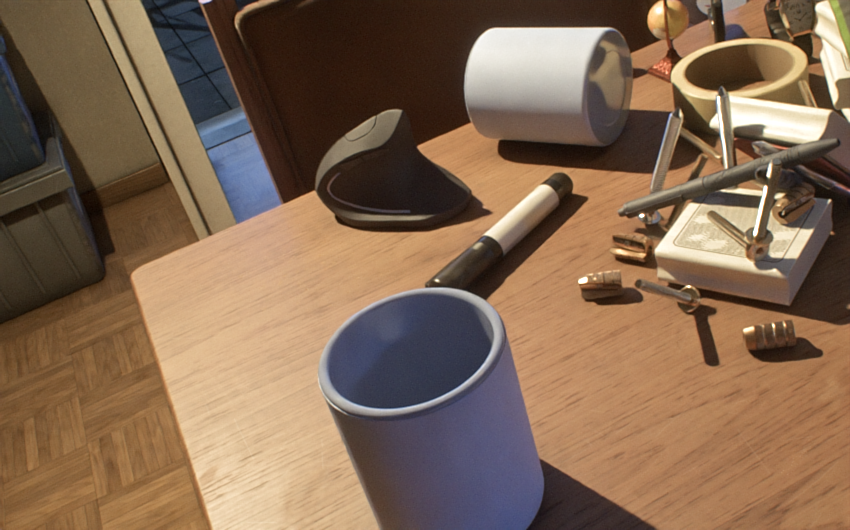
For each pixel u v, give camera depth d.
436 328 0.457
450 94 0.867
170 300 0.687
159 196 2.558
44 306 2.235
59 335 2.116
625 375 0.514
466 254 0.606
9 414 1.922
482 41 0.712
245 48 0.801
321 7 0.804
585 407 0.502
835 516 0.413
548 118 0.684
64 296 2.250
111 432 1.796
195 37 3.575
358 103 0.843
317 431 0.537
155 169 2.585
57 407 1.901
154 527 1.568
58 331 2.131
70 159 2.495
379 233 0.691
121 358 1.985
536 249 0.628
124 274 2.265
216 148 2.718
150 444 1.740
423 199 0.685
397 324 0.455
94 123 2.478
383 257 0.665
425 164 0.692
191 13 3.832
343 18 0.811
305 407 0.556
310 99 0.830
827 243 0.561
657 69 0.781
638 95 0.765
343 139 0.688
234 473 0.526
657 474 0.455
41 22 2.319
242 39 0.796
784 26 0.729
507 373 0.407
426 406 0.383
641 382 0.507
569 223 0.643
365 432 0.396
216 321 0.651
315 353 0.595
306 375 0.580
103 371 1.963
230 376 0.598
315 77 0.823
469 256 0.605
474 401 0.390
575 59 0.663
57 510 1.658
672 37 0.754
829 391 0.470
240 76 0.817
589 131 0.675
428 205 0.682
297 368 0.588
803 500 0.424
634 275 0.581
